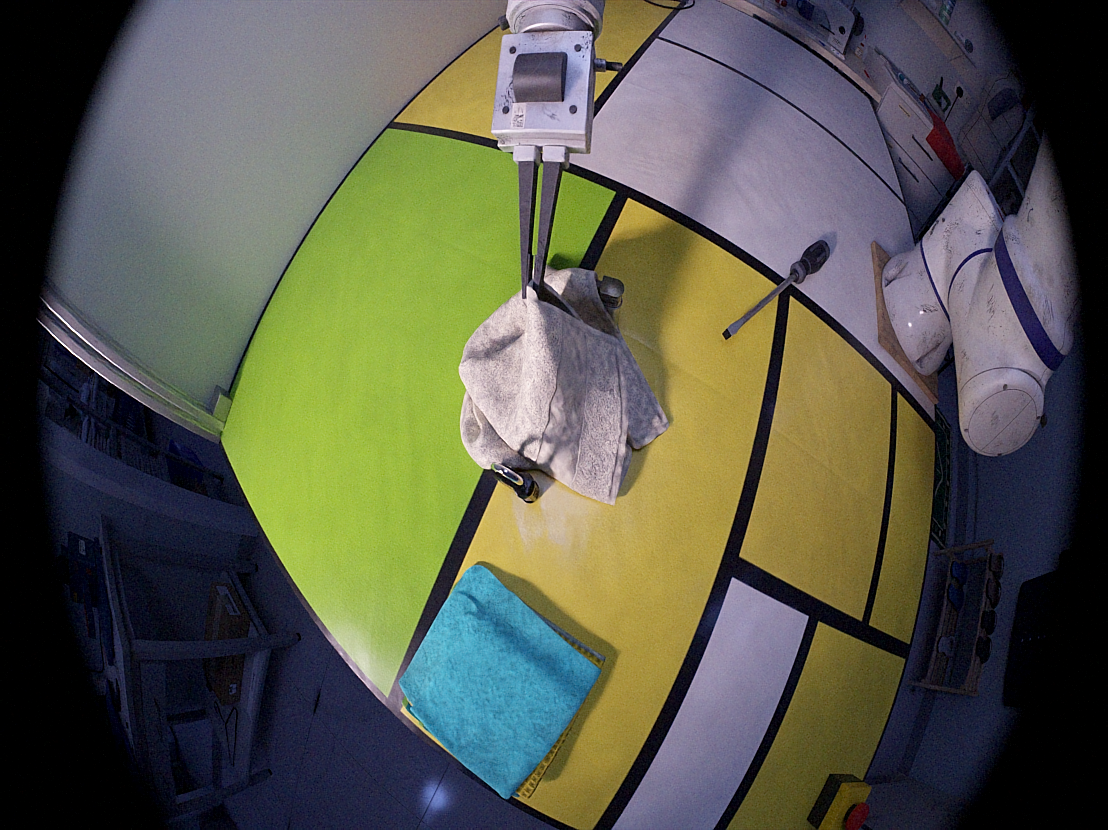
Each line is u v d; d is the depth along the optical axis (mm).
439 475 362
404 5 441
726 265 424
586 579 325
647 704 281
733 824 213
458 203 478
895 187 507
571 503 348
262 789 625
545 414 303
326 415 390
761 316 400
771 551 317
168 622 483
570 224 452
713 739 259
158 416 1316
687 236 440
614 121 523
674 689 284
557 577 327
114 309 128
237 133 272
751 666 281
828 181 488
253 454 378
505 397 344
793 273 395
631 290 417
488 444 332
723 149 500
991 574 392
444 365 400
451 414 382
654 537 333
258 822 513
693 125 521
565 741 273
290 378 411
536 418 304
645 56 611
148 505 445
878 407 351
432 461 367
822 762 217
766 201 462
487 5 635
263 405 402
